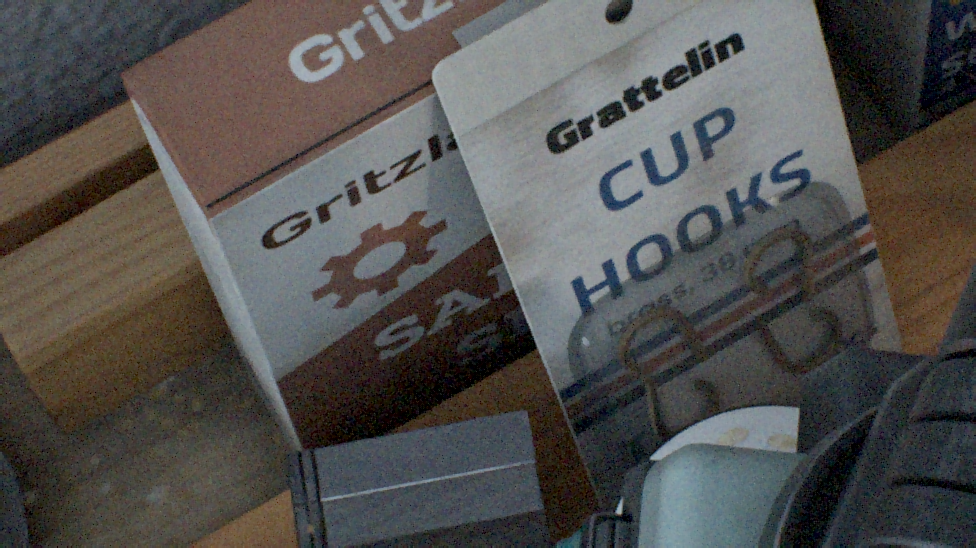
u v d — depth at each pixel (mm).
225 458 808
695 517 493
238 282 658
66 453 813
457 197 681
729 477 495
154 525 802
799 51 673
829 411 517
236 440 810
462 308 736
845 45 832
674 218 686
